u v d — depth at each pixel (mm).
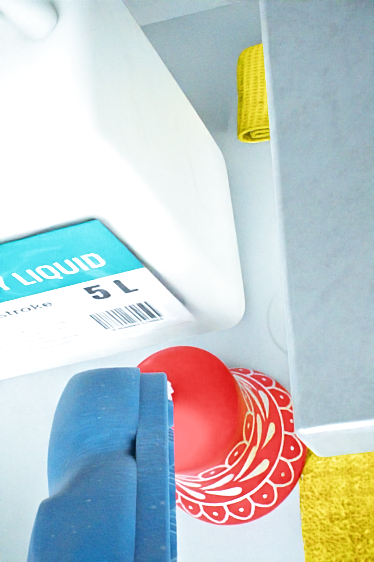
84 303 578
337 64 300
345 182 286
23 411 684
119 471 118
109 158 469
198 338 662
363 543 585
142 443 124
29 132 449
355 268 276
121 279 555
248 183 689
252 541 607
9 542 655
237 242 677
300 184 290
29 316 586
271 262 664
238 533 611
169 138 558
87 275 547
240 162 696
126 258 534
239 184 691
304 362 272
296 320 277
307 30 307
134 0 734
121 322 607
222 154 703
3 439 682
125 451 123
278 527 605
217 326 638
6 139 452
